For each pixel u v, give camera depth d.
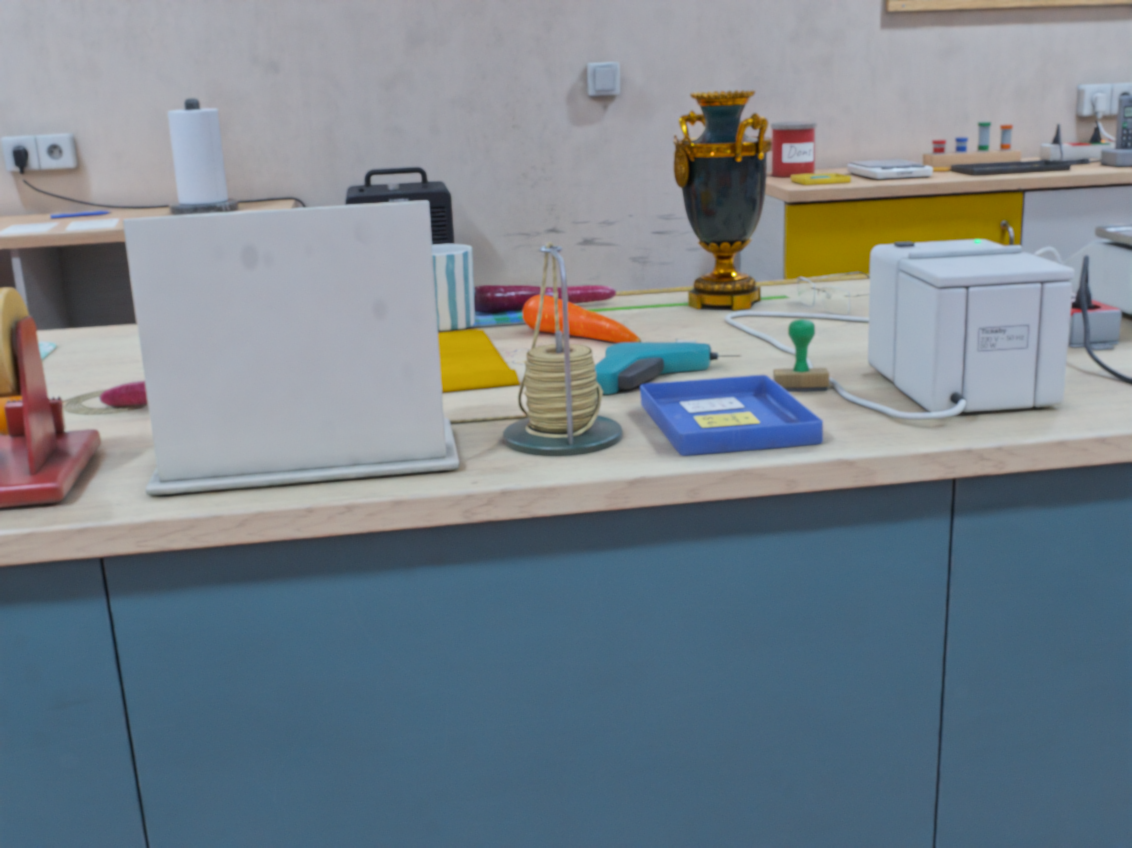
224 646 1.050
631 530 1.077
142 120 3.065
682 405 1.222
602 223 3.309
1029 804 1.223
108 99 3.039
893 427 1.140
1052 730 1.203
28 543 0.980
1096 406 1.178
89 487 1.068
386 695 1.085
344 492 1.030
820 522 1.103
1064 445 1.096
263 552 1.032
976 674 1.171
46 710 1.042
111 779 1.068
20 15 2.958
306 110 3.117
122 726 1.056
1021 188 3.016
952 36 3.312
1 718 1.038
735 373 1.346
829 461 1.066
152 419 1.024
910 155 3.385
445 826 1.130
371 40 3.094
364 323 1.029
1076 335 1.389
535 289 1.691
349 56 3.097
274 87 3.090
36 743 1.049
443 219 2.975
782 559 1.107
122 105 3.048
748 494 1.063
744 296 1.649
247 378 1.027
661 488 1.049
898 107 3.343
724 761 1.156
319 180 3.169
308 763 1.092
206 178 2.908
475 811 1.130
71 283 3.134
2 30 2.961
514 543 1.064
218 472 1.045
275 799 1.097
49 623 1.021
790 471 1.063
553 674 1.104
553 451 1.097
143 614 1.032
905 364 1.216
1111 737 1.216
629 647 1.108
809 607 1.124
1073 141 3.445
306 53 3.080
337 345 1.031
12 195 3.067
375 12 3.078
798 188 2.951
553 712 1.114
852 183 3.008
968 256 1.213
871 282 1.299
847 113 3.327
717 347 1.463
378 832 1.121
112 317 3.172
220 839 1.099
